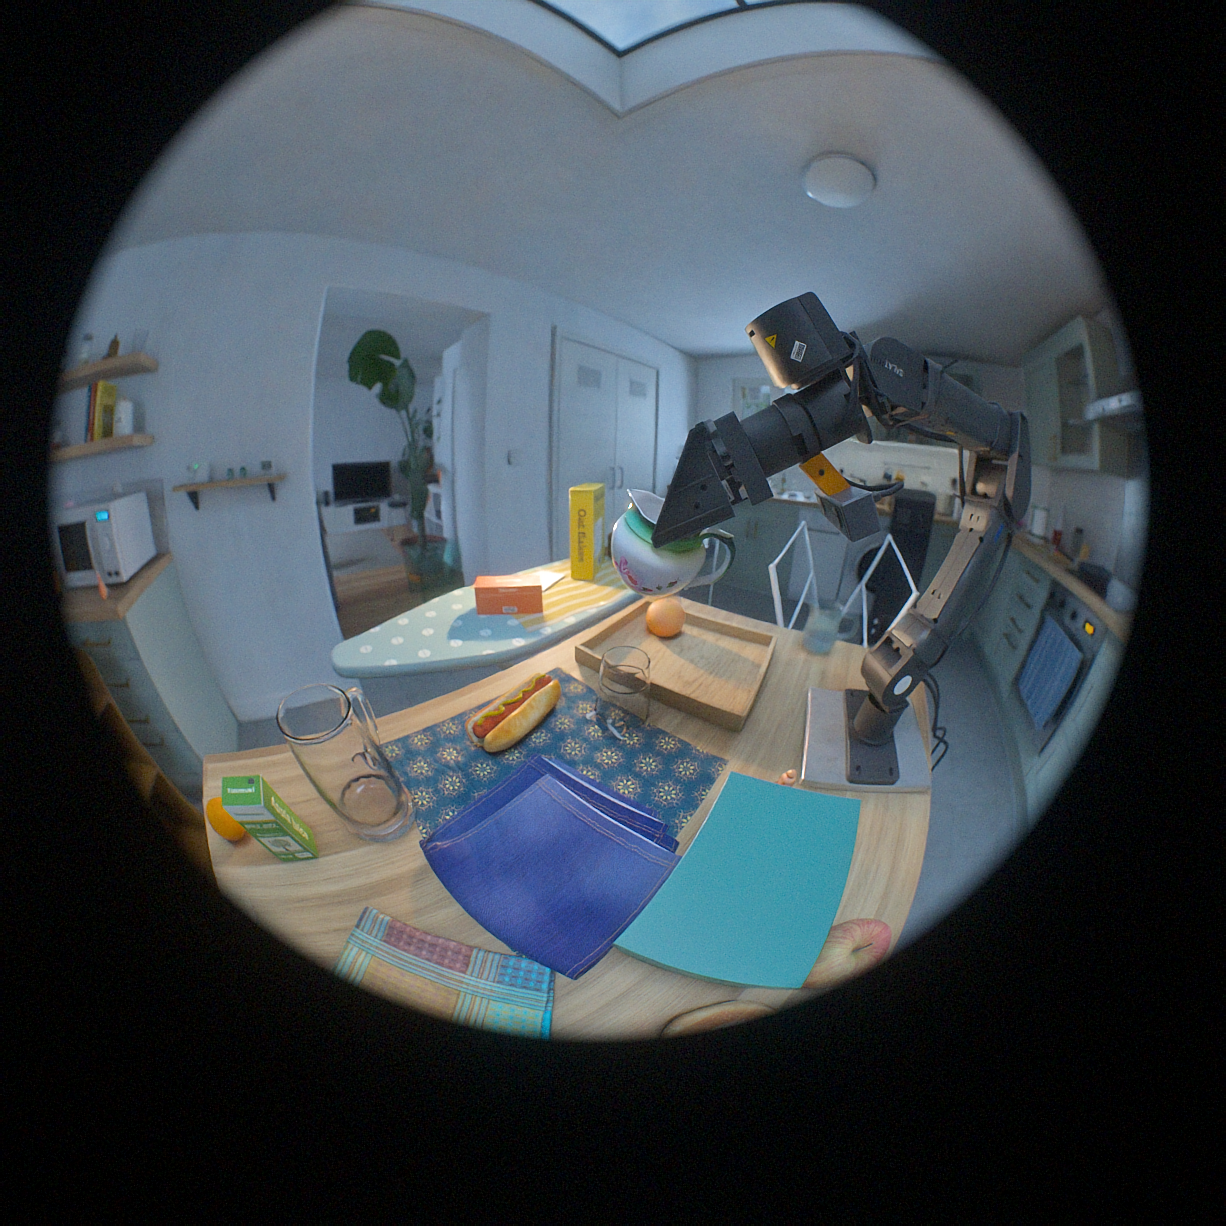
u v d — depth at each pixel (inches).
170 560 19.86
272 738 27.27
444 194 33.76
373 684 52.25
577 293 76.04
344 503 160.92
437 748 11.63
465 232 45.45
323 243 34.18
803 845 4.43
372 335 62.05
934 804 14.37
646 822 8.44
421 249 48.23
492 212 40.70
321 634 43.39
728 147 24.34
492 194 35.96
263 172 12.55
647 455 114.07
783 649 20.49
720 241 47.65
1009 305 23.48
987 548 7.25
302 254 31.94
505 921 3.48
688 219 42.47
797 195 29.91
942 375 7.06
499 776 10.72
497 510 72.11
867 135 13.14
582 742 13.34
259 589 34.64
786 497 97.20
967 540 8.31
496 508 71.86
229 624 29.04
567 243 52.43
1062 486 23.07
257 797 2.94
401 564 121.70
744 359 121.95
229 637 28.60
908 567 56.90
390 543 146.83
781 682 16.88
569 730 14.16
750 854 4.74
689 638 22.89
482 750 12.14
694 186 33.75
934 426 8.47
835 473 8.88
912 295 43.36
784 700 15.19
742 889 3.57
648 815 8.82
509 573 76.12
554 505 83.97
